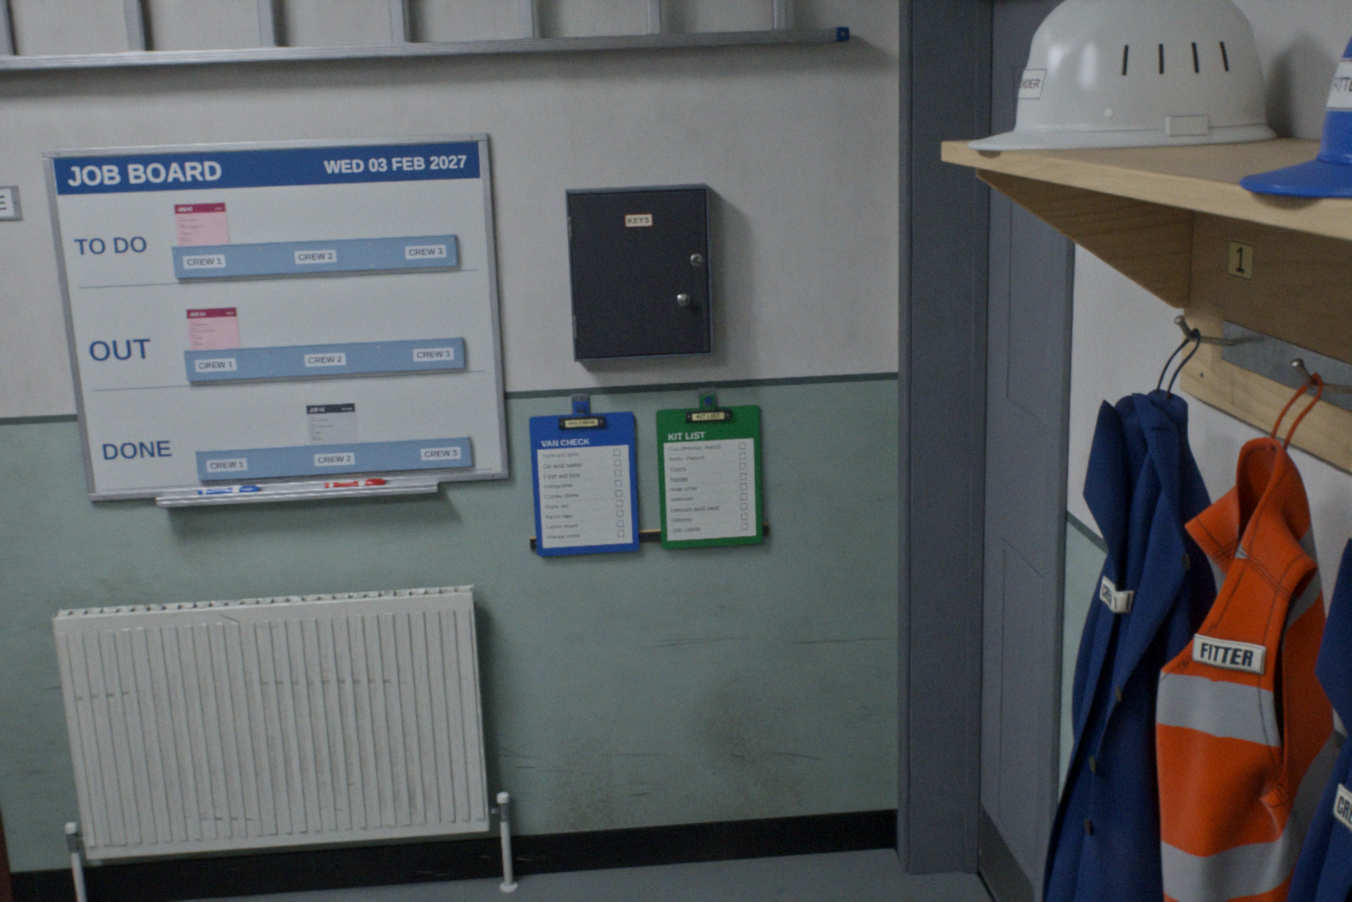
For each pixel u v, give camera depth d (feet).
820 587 11.272
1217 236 5.398
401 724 10.942
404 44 9.846
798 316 10.758
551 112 10.275
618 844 11.607
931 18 9.880
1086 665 5.730
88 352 10.374
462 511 10.905
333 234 10.315
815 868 11.555
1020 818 10.240
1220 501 4.640
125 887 11.361
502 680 11.246
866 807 11.746
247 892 11.452
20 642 10.874
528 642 11.189
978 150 5.025
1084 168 4.038
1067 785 5.839
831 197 10.571
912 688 11.032
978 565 10.797
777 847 11.724
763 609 11.277
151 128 10.089
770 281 10.680
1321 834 4.006
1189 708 4.687
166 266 10.276
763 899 11.148
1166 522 5.302
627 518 10.965
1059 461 7.316
